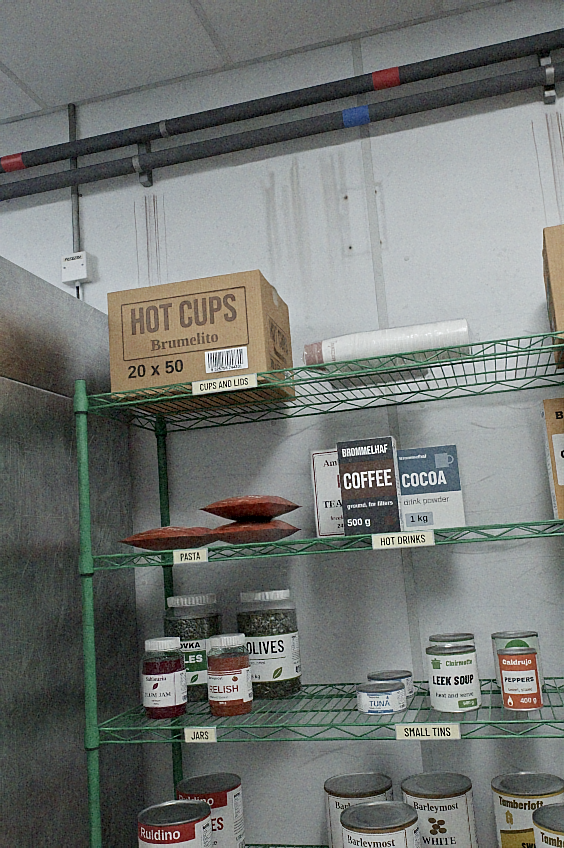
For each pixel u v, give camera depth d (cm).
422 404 203.3
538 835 148.2
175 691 169.2
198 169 230.3
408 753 192.7
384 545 154.2
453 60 205.2
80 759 177.1
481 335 201.8
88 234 237.3
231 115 221.0
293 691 183.9
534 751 185.3
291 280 217.8
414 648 195.4
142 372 181.4
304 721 200.4
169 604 193.3
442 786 174.7
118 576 204.3
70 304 196.4
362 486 163.9
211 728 158.4
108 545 201.0
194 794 183.3
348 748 196.6
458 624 193.7
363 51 221.4
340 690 186.9
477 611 192.9
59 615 175.5
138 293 184.5
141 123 237.6
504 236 203.7
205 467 217.0
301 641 203.4
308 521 207.2
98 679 188.6
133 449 223.6
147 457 222.1
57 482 181.0
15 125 249.9
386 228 212.5
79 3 200.4
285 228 220.4
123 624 203.9
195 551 164.4
